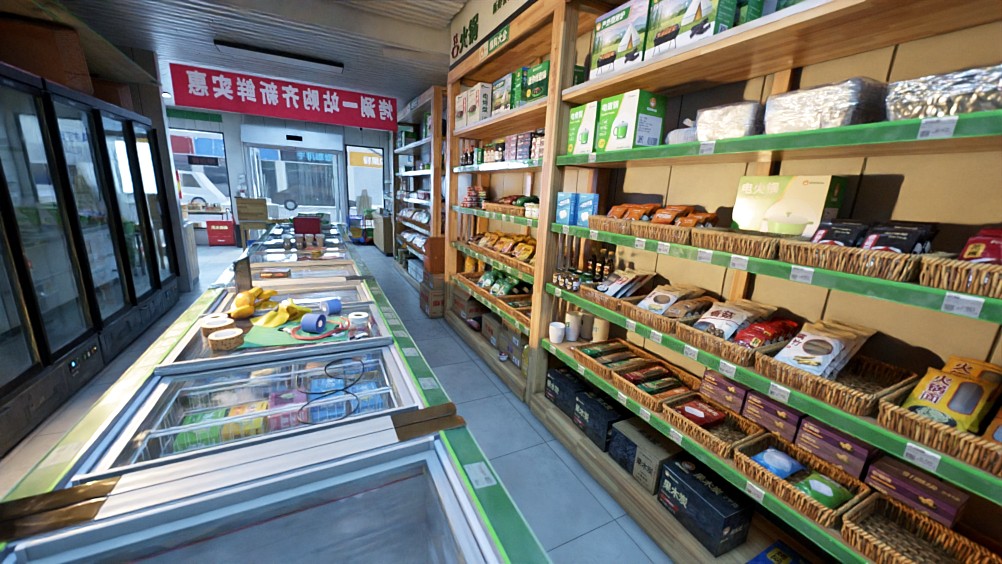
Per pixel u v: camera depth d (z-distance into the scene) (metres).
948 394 0.986
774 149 1.157
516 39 2.716
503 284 3.309
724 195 1.765
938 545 1.069
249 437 1.211
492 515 0.777
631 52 1.670
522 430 2.362
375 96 5.481
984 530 1.118
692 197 1.915
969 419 0.931
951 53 1.119
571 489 1.909
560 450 2.196
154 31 3.577
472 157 3.503
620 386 1.857
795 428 1.396
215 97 4.669
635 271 2.163
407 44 3.555
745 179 1.502
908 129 0.898
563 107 2.142
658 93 1.885
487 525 0.747
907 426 0.942
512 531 0.746
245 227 6.267
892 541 1.082
